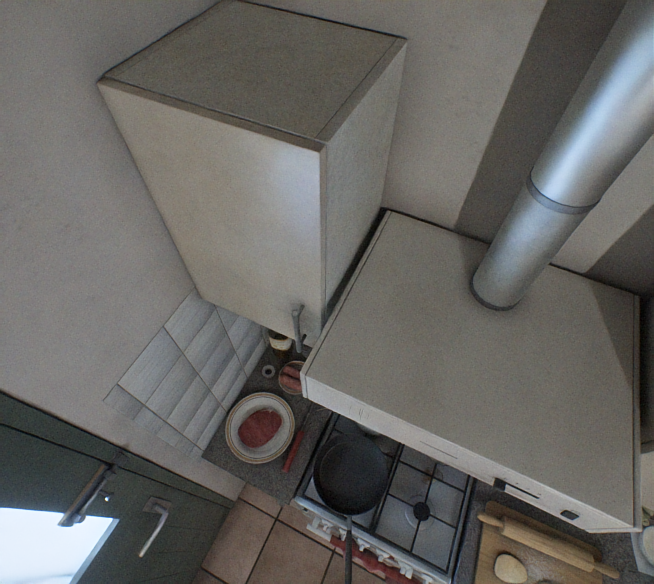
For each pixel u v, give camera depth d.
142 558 1.247
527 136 0.656
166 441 1.092
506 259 0.654
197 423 1.243
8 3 0.415
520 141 0.668
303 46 0.590
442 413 0.642
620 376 0.686
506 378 0.679
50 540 0.827
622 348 0.718
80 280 0.623
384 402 0.651
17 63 0.439
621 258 0.755
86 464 0.813
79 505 0.827
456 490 1.364
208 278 0.862
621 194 0.662
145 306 0.797
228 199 0.596
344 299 0.767
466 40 0.587
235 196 0.582
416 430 0.641
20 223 0.504
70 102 0.507
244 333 1.334
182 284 0.891
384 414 0.651
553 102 0.600
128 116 0.546
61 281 0.591
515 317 0.751
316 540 1.983
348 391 0.660
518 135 0.661
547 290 0.789
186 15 0.626
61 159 0.523
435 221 0.892
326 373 0.678
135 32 0.555
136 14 0.547
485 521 1.237
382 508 1.300
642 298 0.805
